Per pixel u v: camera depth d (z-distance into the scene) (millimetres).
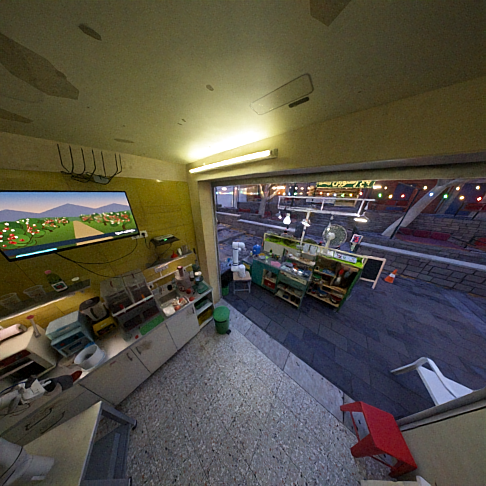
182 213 1824
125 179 1232
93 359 992
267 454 1076
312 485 944
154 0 236
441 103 419
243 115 620
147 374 1467
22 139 765
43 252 765
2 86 414
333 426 1218
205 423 1235
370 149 571
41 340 975
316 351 1872
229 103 536
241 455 1070
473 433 685
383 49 312
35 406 790
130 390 1342
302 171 884
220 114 613
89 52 325
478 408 703
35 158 821
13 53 316
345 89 443
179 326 1670
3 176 751
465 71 349
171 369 1645
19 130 704
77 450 695
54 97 475
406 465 853
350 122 584
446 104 413
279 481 960
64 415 928
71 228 836
